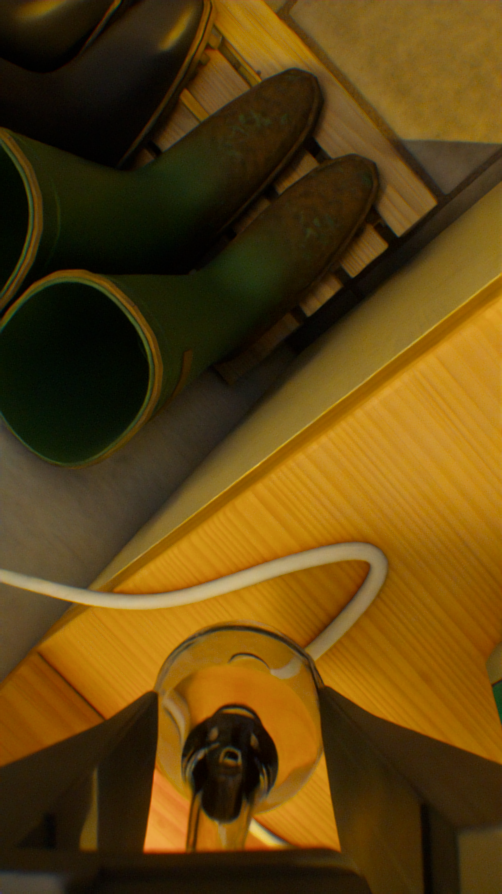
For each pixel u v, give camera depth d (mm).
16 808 65
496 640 196
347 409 188
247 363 690
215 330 447
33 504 353
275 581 214
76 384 444
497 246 249
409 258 975
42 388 407
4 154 371
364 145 565
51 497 369
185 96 892
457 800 65
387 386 176
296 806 260
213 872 52
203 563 221
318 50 895
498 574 187
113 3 546
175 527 265
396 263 984
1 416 364
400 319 294
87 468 415
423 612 201
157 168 513
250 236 543
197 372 434
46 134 477
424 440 178
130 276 372
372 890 84
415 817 67
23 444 366
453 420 173
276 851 55
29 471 368
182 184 518
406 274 630
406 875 69
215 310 457
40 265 340
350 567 202
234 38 561
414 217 577
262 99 516
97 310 440
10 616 291
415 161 917
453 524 185
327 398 248
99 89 515
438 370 169
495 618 193
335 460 189
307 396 317
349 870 53
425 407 174
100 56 514
